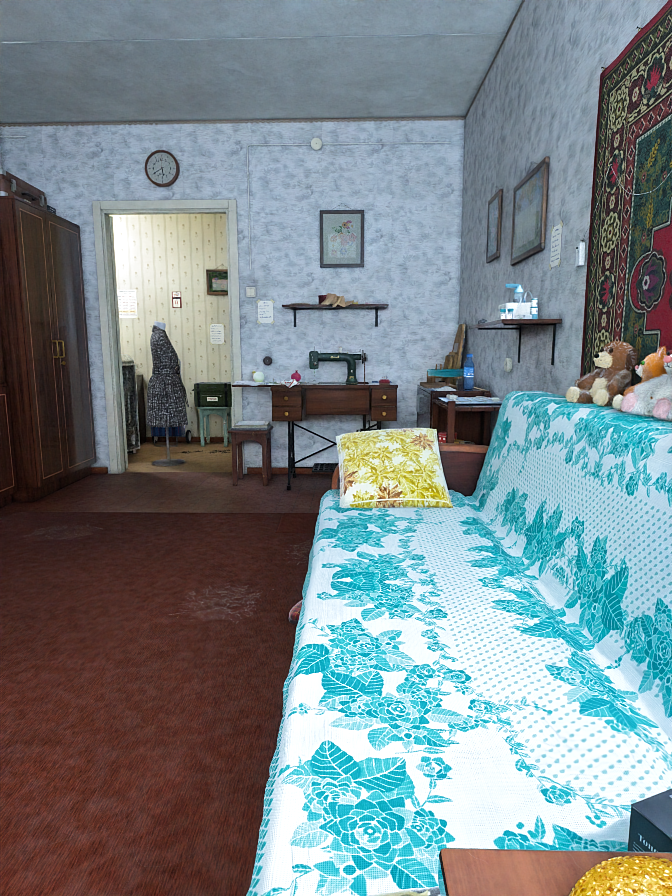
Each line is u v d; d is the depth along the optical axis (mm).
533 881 267
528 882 267
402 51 3414
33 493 3971
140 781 1382
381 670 1067
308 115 4338
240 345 4683
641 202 1707
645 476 1197
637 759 836
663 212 1587
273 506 3841
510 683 1025
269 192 4490
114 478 4705
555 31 2450
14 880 1125
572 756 843
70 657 1944
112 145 4465
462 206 4460
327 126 4401
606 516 1317
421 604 1349
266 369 4716
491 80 3554
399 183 4454
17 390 3854
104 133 4452
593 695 992
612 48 1919
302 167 4454
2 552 2964
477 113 3941
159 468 5100
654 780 796
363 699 975
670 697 960
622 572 1195
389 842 693
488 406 2947
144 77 3727
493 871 272
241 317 4653
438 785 787
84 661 1918
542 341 2610
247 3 2937
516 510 1894
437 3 2943
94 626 2162
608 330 1918
